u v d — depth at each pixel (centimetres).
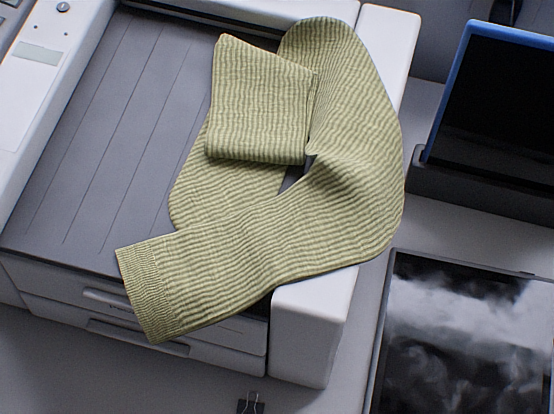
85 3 77.8
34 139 71.2
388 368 78.5
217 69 77.2
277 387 78.5
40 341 80.0
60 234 69.3
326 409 77.6
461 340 80.2
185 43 80.2
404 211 88.7
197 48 80.0
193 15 80.9
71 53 74.9
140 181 72.1
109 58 79.0
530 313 81.8
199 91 77.3
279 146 72.1
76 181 71.9
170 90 77.2
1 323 80.8
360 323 82.1
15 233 69.2
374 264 85.4
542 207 85.1
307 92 75.6
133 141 74.2
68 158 73.1
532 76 70.3
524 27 92.2
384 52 75.9
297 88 75.7
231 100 75.5
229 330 69.1
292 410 77.4
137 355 79.6
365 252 65.4
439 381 78.0
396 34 77.1
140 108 76.1
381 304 82.2
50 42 75.2
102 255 68.4
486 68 71.0
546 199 83.7
